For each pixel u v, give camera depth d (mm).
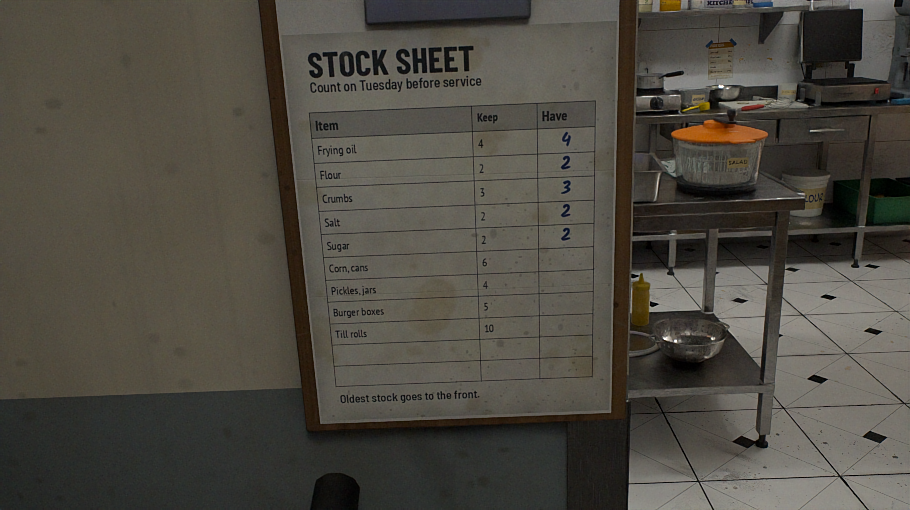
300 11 474
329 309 533
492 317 535
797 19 4557
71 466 592
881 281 4174
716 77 4655
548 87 488
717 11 4215
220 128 515
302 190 508
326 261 522
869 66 4639
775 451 2646
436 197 509
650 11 4317
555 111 493
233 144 518
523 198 510
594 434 582
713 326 2862
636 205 2379
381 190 508
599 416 560
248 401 575
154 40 498
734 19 4556
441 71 485
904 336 3491
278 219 534
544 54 482
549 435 585
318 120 494
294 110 492
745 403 2970
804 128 4132
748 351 3409
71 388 572
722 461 2602
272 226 535
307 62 483
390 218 513
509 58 483
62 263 543
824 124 4126
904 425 2771
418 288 528
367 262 523
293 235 518
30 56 501
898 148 4788
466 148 500
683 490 2456
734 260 4615
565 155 501
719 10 4213
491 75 486
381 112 493
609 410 557
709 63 4630
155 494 599
